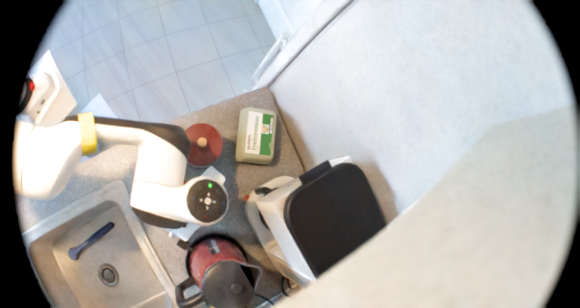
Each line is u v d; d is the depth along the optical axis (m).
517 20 0.191
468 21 0.259
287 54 0.675
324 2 0.475
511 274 0.066
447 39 0.304
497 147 0.197
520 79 0.229
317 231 0.447
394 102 0.453
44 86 0.472
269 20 1.824
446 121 0.372
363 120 0.545
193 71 1.582
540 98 0.210
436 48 0.329
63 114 0.563
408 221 0.165
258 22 1.832
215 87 1.639
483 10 0.229
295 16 1.562
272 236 0.719
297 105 0.744
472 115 0.324
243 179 0.740
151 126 0.379
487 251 0.089
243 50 1.754
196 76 1.588
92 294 0.597
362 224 0.490
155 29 1.473
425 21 0.320
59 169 0.234
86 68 1.225
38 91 0.450
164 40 1.502
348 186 0.486
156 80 1.465
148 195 0.365
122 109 1.349
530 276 0.057
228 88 1.678
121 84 1.352
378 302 0.100
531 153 0.141
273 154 0.718
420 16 0.322
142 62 1.425
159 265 0.599
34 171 0.195
